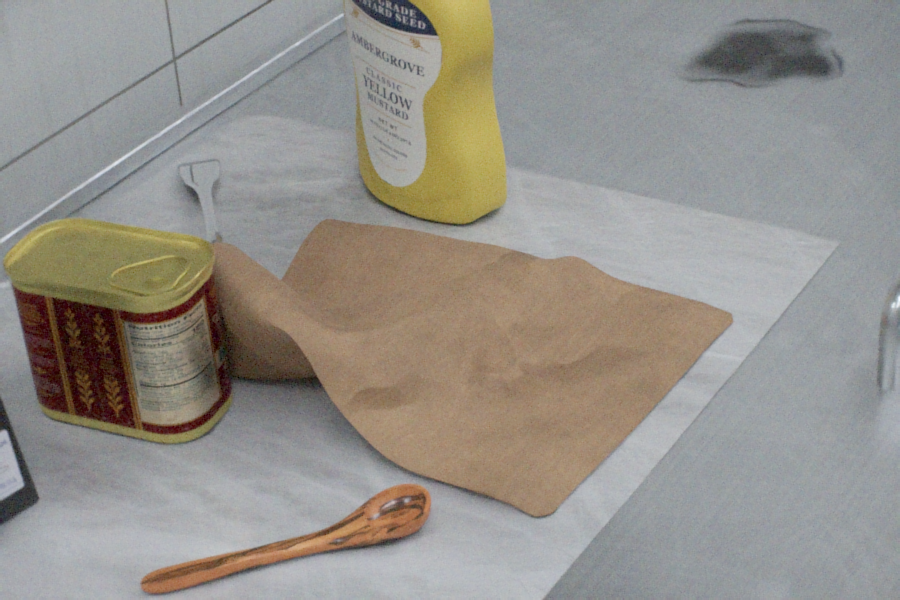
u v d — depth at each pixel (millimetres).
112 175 1120
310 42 1263
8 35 1122
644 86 1186
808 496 820
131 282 857
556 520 819
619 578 784
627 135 1129
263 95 1216
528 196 1072
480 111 1024
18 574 811
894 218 1023
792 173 1075
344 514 834
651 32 1257
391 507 825
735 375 905
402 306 935
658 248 1012
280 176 1115
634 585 779
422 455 859
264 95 1216
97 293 851
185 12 1262
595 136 1131
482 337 918
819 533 798
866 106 1142
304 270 993
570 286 963
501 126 1152
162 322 852
